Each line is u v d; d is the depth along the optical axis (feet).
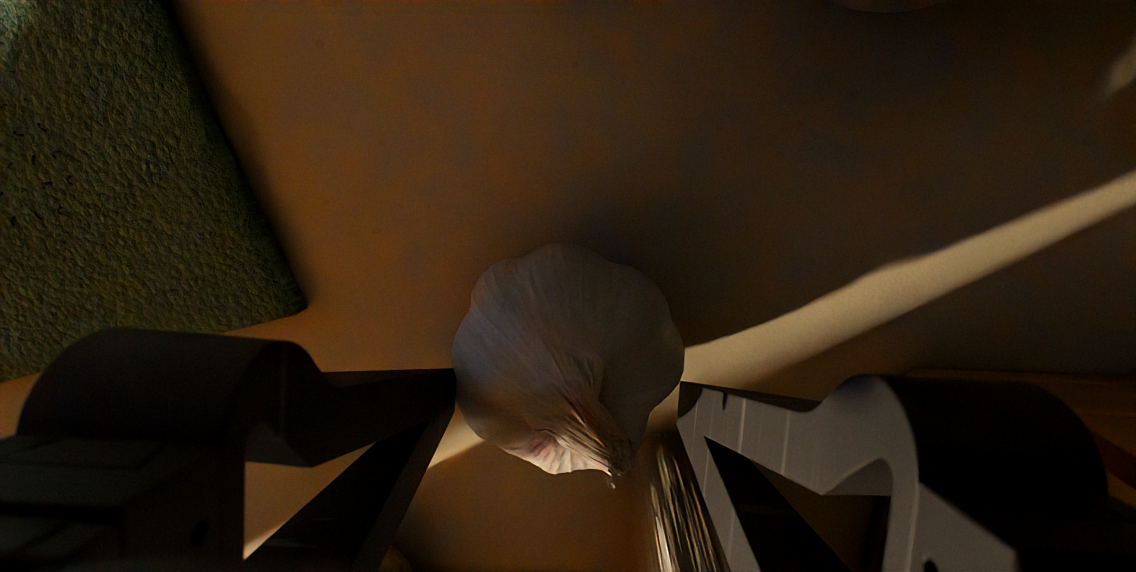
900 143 0.438
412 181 0.447
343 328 0.482
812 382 0.494
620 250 0.462
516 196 0.450
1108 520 0.166
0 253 0.448
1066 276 0.467
